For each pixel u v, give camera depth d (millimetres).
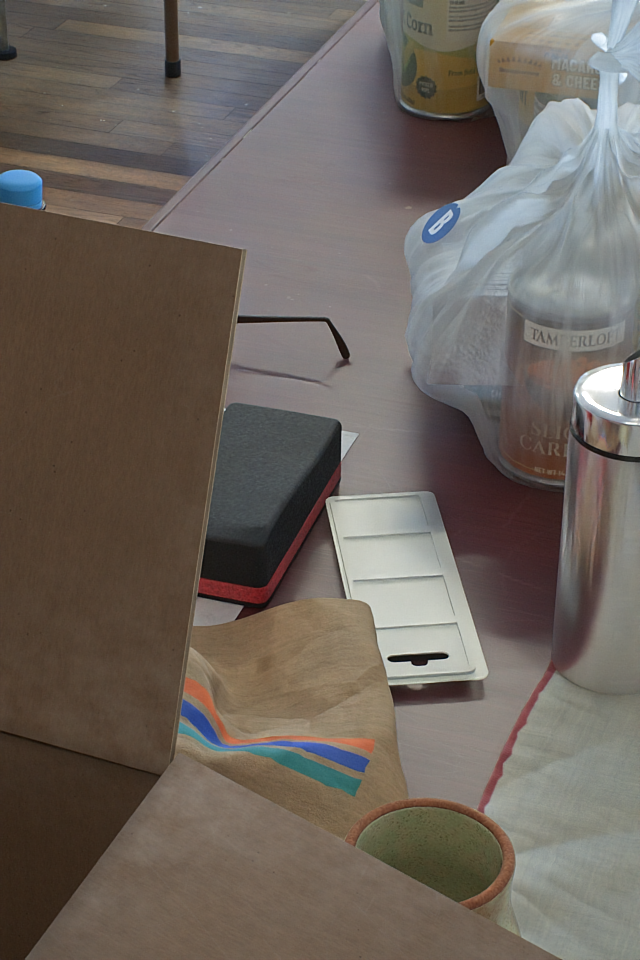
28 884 721
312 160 1617
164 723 666
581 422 998
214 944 611
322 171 1600
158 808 645
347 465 1247
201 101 3731
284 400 1310
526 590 1141
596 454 997
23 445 676
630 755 1024
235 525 1114
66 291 667
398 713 1051
